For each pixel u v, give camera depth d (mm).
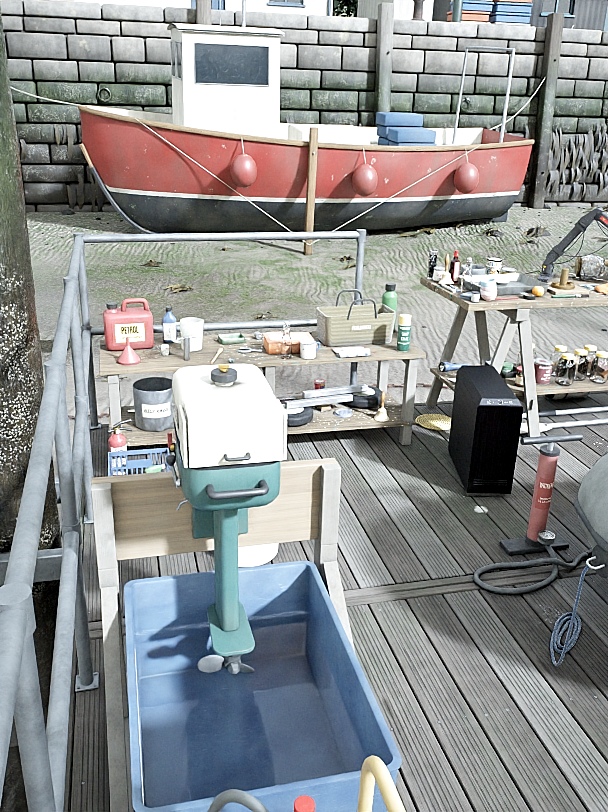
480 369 3798
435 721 2286
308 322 4282
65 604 1849
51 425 1653
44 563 3118
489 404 3420
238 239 4017
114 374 3574
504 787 2072
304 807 1061
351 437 4193
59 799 1347
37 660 3475
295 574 2167
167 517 2032
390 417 4114
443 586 2924
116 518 1997
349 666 1805
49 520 3333
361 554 3116
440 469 3856
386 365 4380
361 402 4191
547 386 4249
